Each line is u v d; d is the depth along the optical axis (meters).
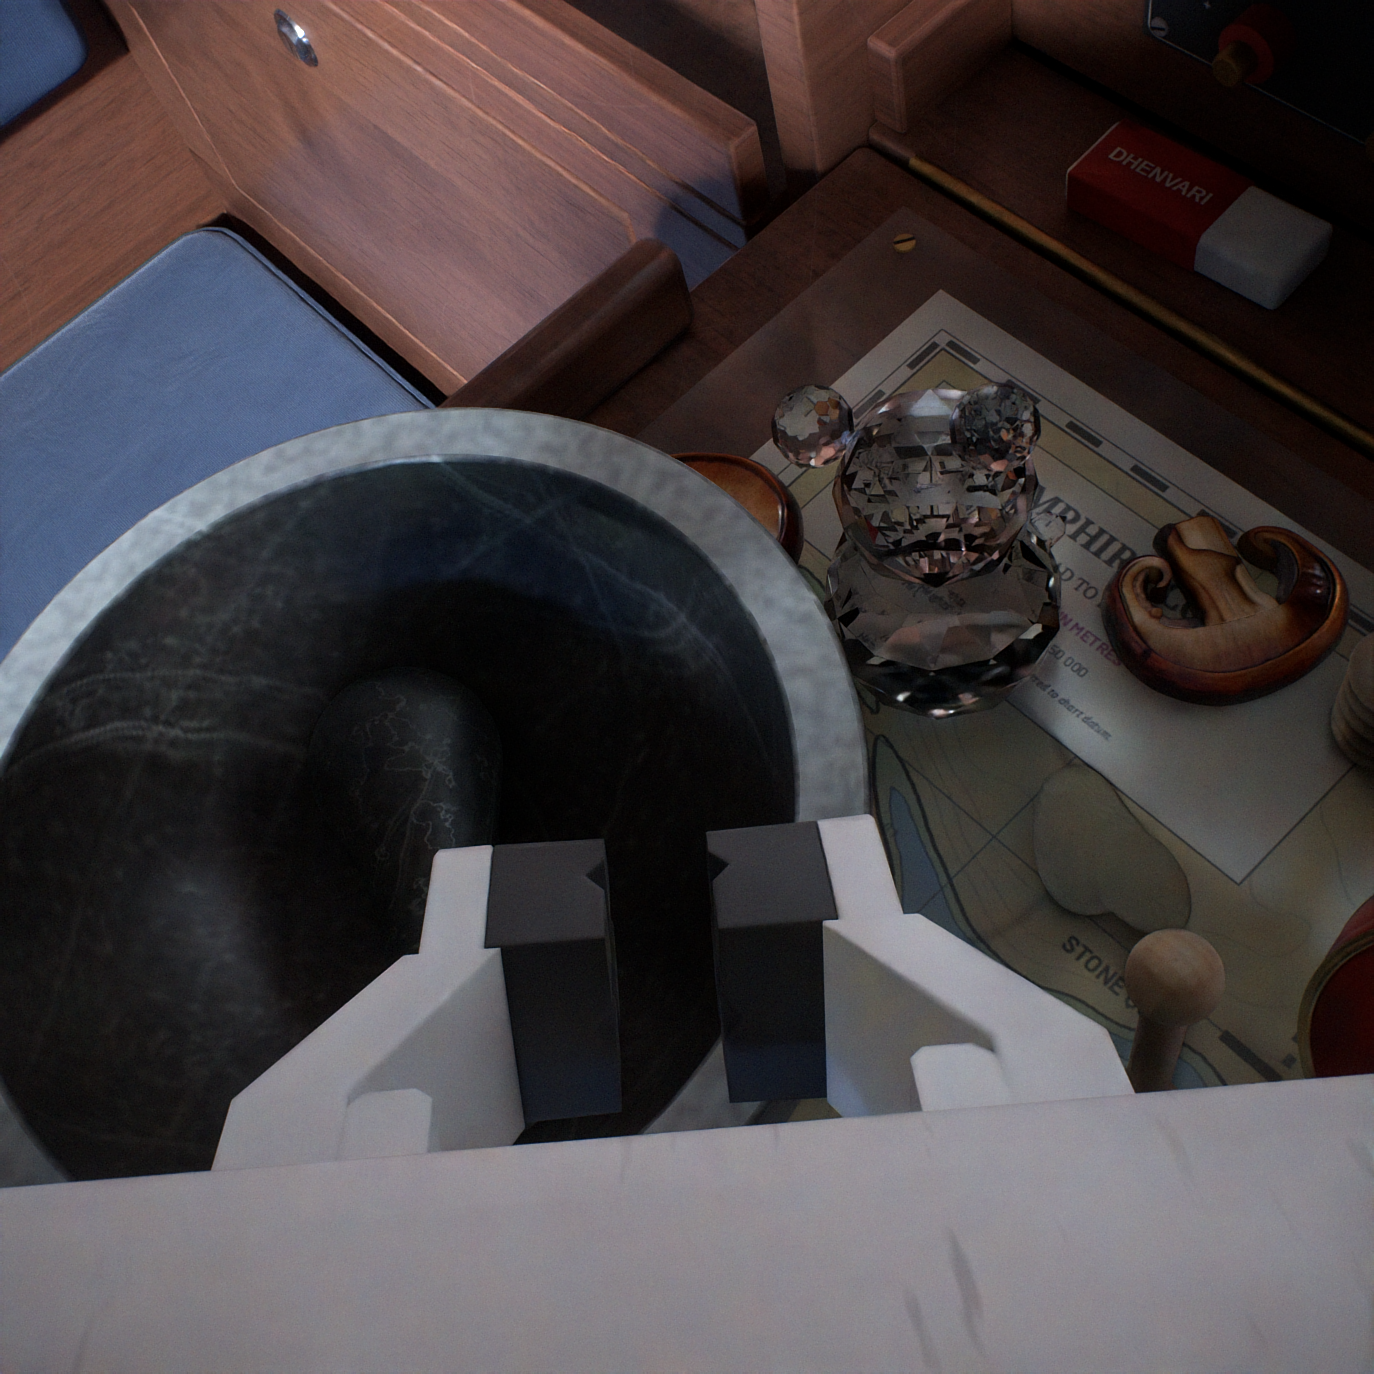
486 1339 0.080
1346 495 0.356
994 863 0.332
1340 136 0.368
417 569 0.291
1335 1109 0.091
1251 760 0.331
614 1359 0.079
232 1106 0.108
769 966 0.127
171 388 0.910
